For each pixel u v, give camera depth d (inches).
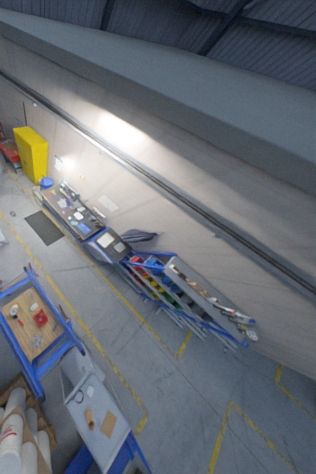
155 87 40.06
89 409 61.14
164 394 86.70
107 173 75.33
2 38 74.40
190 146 40.87
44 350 76.00
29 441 59.94
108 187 81.99
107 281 118.39
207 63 133.37
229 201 41.67
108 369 88.86
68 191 111.63
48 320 74.52
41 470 56.69
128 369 90.36
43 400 58.58
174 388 88.90
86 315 102.79
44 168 136.44
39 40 56.46
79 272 118.81
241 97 54.68
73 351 86.95
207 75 77.75
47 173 146.27
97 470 62.38
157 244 79.19
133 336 100.36
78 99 60.86
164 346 100.02
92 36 96.75
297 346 52.59
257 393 94.00
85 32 105.76
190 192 48.61
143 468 55.16
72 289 110.79
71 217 112.94
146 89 39.61
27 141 100.54
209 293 64.10
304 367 55.59
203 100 40.73
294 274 37.28
